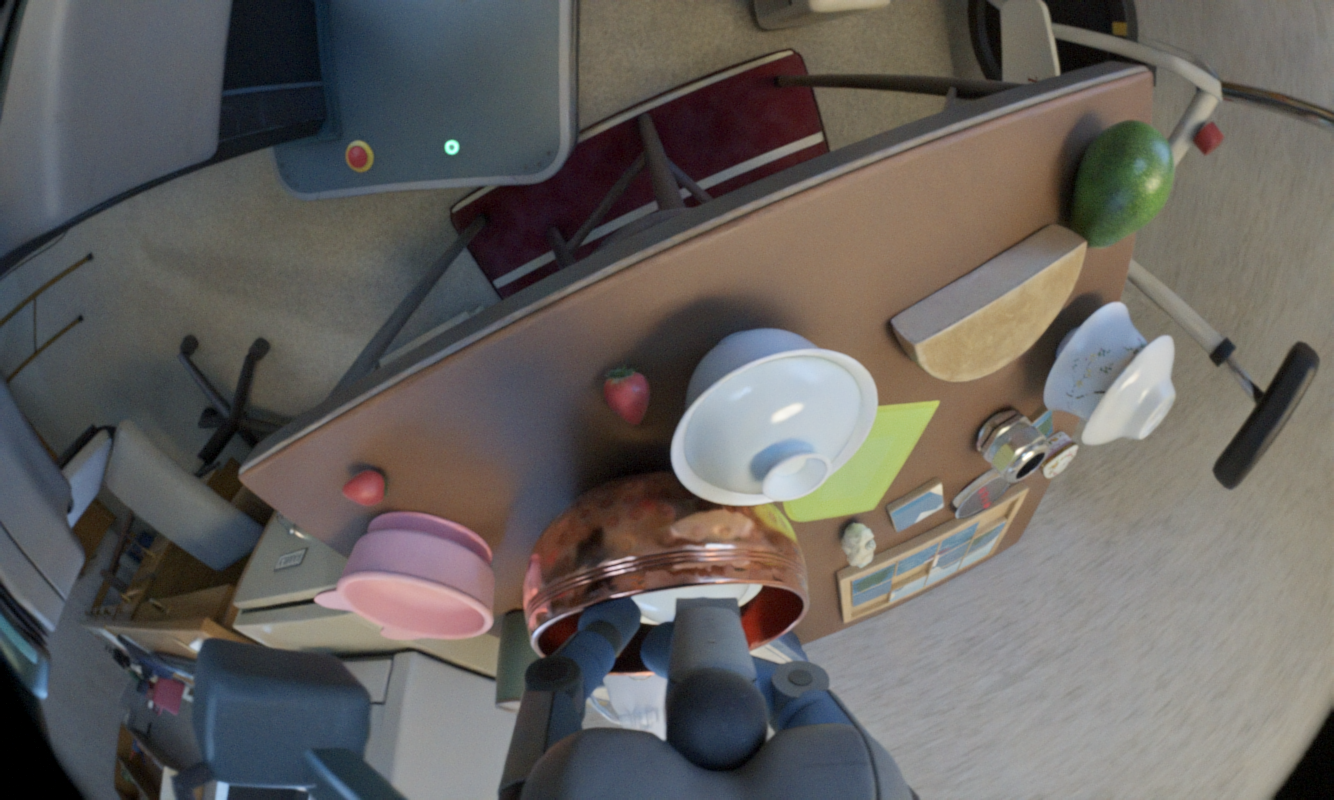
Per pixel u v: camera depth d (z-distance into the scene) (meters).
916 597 0.585
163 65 0.059
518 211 0.820
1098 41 0.380
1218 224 0.492
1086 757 0.284
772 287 0.205
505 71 0.481
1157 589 0.395
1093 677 0.369
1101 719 0.313
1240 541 0.329
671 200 0.497
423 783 0.275
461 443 0.230
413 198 0.767
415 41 0.432
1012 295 0.196
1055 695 0.385
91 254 0.556
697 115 0.773
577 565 0.179
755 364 0.151
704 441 0.166
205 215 0.651
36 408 0.669
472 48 0.455
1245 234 0.426
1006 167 0.185
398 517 0.256
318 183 0.500
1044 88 0.172
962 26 0.715
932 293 0.224
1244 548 0.315
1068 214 0.208
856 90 0.786
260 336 0.848
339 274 0.817
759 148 0.827
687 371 0.226
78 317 0.606
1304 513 0.237
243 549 0.651
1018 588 0.543
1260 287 0.416
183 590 0.669
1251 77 0.275
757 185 0.198
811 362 0.159
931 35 0.726
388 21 0.408
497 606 0.358
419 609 0.280
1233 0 0.225
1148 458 0.553
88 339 0.668
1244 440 0.288
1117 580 0.451
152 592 0.565
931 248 0.206
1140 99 0.165
